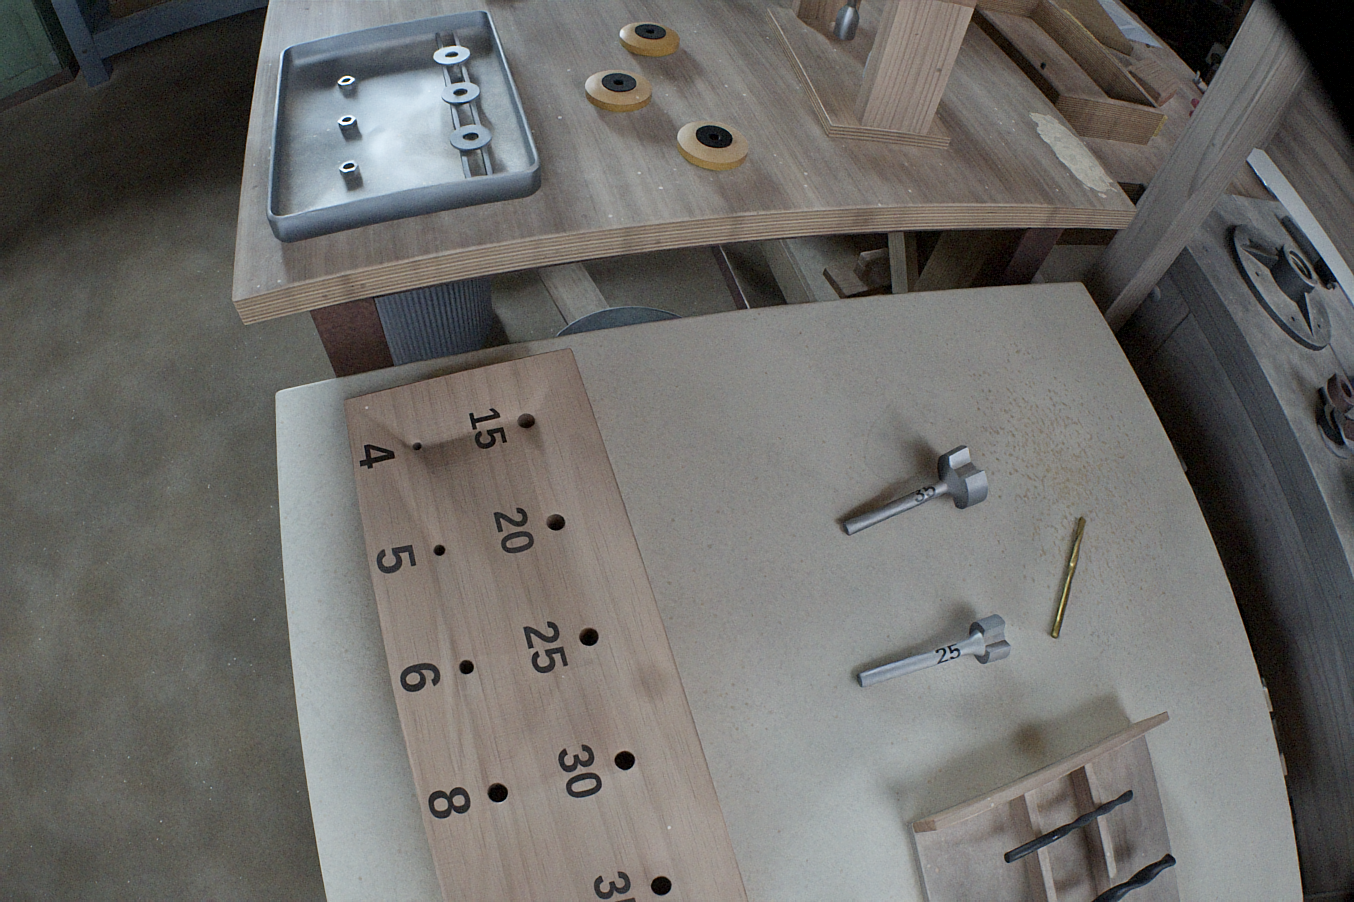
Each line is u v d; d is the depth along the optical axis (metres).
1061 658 0.377
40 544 1.297
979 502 0.400
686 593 0.397
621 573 0.349
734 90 0.455
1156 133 0.636
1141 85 0.663
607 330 0.466
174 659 1.209
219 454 1.372
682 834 0.301
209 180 1.705
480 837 0.301
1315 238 0.355
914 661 0.369
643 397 0.446
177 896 1.043
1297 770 0.426
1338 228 0.320
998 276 0.548
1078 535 0.404
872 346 0.463
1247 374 0.455
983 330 0.472
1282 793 0.327
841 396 0.447
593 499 0.364
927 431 0.438
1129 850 0.320
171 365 1.462
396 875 0.339
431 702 0.325
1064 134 0.457
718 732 0.367
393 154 0.420
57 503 1.333
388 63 0.465
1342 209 0.310
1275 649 0.464
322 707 0.373
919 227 0.432
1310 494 0.402
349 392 0.449
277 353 1.465
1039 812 0.334
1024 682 0.372
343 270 0.386
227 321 1.504
